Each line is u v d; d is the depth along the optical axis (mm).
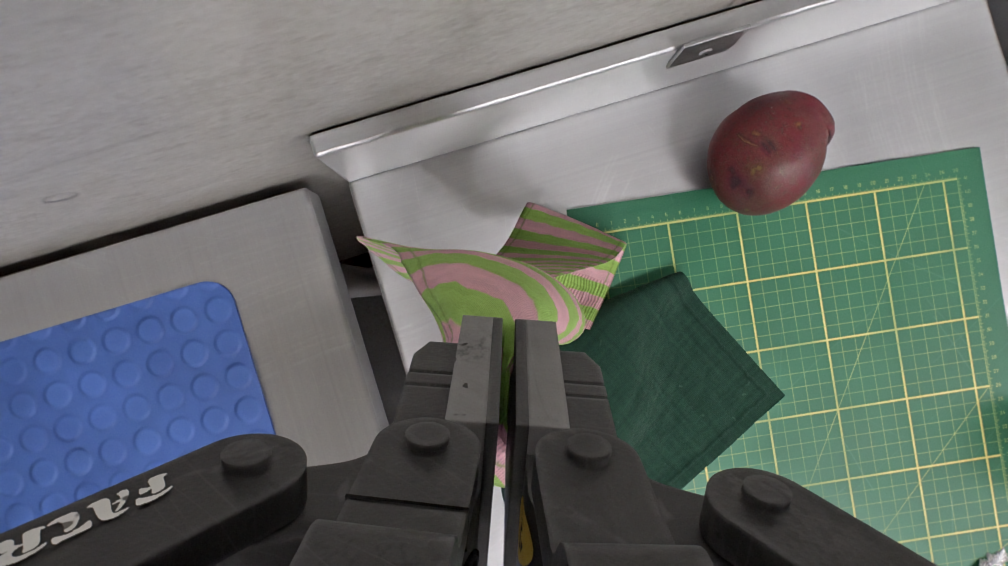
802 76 537
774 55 537
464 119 446
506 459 117
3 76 254
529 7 339
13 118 290
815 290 533
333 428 528
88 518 68
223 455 76
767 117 473
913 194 535
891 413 534
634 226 531
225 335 523
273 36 286
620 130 533
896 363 534
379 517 71
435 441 81
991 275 536
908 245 535
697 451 530
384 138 433
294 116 394
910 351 535
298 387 527
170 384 522
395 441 84
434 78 402
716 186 498
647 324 519
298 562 58
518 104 450
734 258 532
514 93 432
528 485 86
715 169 493
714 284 532
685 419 529
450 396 96
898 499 534
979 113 539
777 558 71
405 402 102
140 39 256
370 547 60
